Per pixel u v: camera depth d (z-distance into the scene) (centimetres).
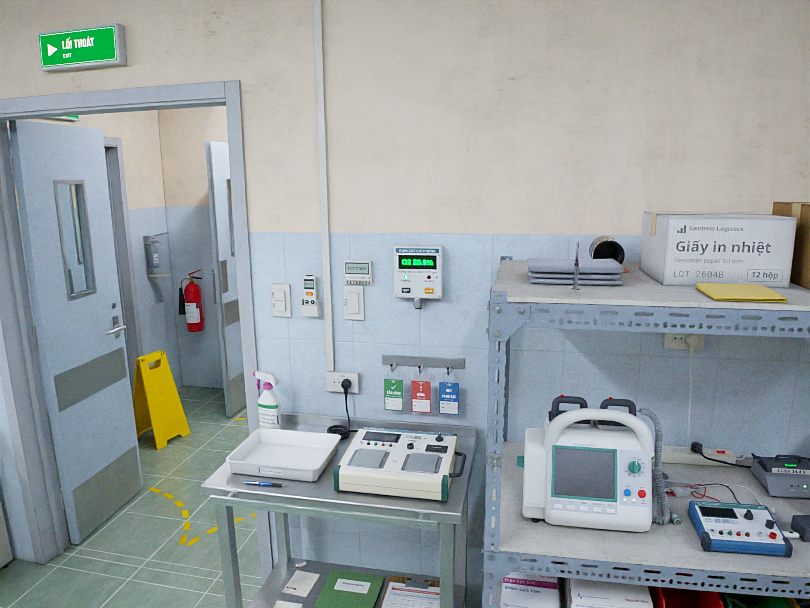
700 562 132.9
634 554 136.9
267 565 237.0
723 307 119.4
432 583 211.2
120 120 419.4
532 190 185.8
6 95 218.5
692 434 191.1
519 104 181.2
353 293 203.8
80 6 204.5
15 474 258.1
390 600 202.1
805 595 128.2
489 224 190.9
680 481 165.1
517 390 200.4
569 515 145.1
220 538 178.3
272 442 199.7
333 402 216.0
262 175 203.5
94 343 291.9
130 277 436.3
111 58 201.5
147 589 250.1
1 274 239.7
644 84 172.5
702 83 169.1
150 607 239.0
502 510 157.3
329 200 200.4
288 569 220.0
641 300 122.7
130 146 431.9
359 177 196.5
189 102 203.0
